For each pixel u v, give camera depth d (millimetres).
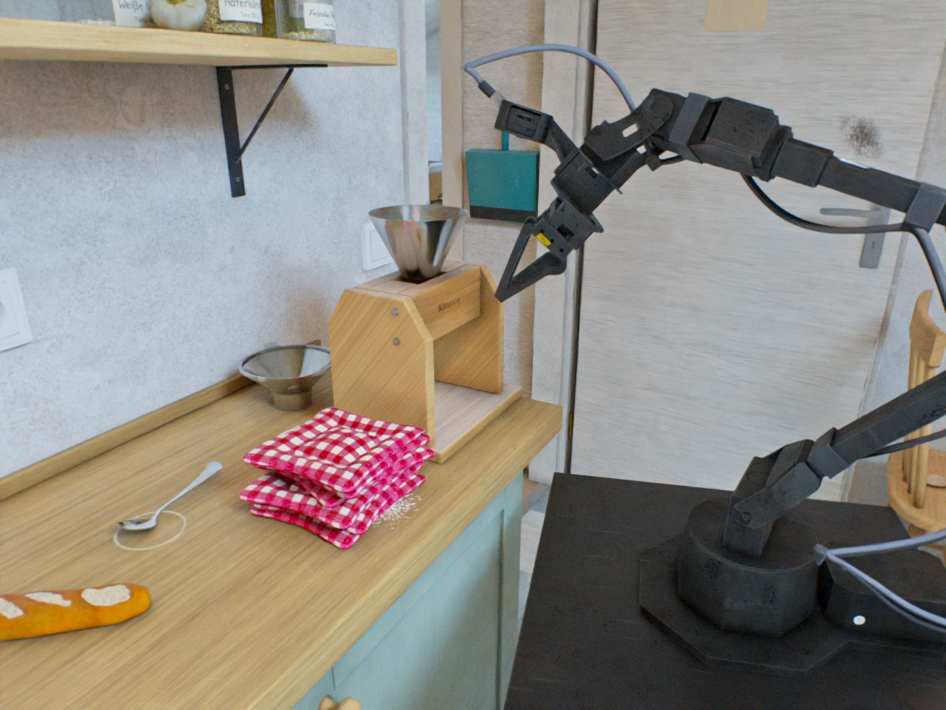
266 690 507
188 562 644
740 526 635
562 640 652
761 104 1712
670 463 2174
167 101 838
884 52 1536
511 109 593
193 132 879
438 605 797
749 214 1810
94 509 724
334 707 604
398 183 1288
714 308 1941
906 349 1857
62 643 547
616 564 758
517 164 2141
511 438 879
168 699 498
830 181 529
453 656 863
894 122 1566
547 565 756
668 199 1920
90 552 656
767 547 652
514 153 2135
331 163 1117
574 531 814
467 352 964
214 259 946
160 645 547
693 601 677
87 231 780
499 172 2183
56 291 761
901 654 634
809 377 1851
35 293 741
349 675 653
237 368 1020
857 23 1548
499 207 2241
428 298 807
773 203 591
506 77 2140
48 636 554
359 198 1196
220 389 981
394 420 827
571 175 612
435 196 8458
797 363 1858
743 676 611
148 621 571
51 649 541
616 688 599
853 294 1727
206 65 866
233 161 938
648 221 1972
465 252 2419
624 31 1845
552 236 606
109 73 767
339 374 845
